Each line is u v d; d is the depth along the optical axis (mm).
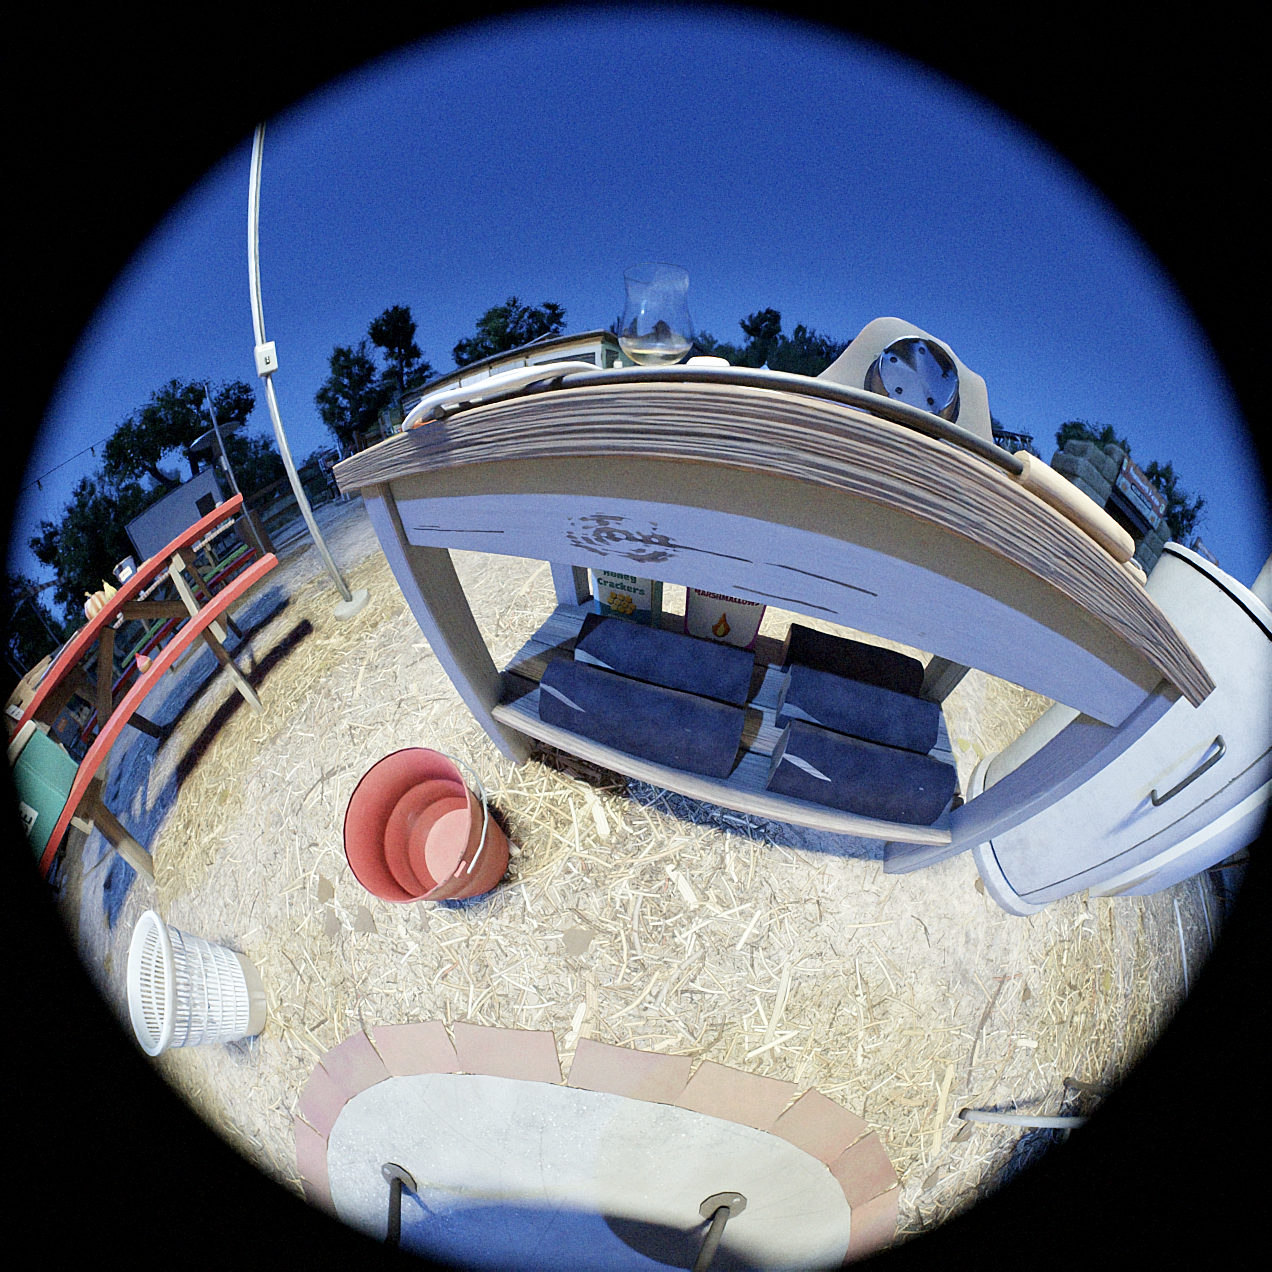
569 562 211
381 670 805
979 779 462
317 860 359
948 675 430
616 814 546
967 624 123
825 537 137
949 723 637
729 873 457
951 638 133
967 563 105
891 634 152
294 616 1079
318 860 360
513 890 425
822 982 280
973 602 114
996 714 628
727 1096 142
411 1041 156
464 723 685
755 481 133
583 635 529
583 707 434
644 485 156
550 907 410
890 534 120
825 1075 137
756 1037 226
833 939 335
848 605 154
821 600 160
